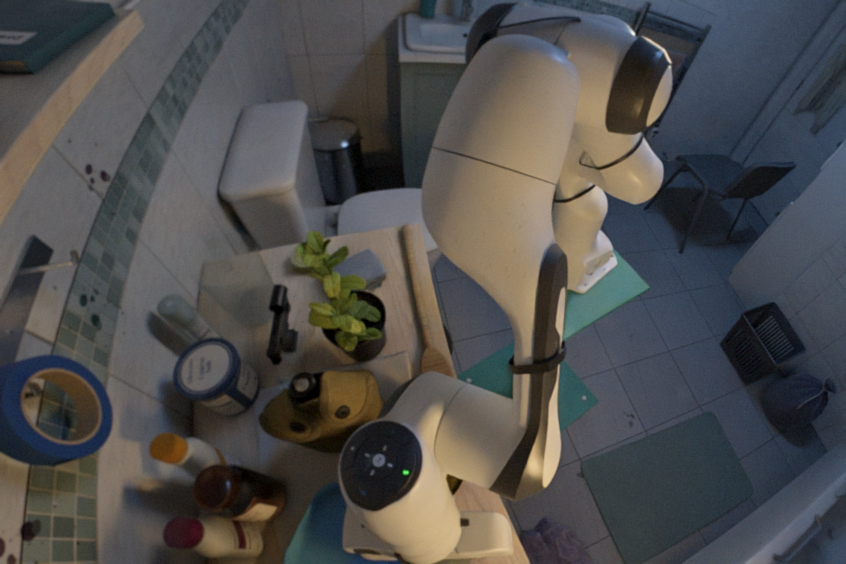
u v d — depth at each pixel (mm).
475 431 307
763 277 2243
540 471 326
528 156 242
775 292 2203
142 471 235
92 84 119
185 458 260
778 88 2634
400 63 989
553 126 247
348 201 1017
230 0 467
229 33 489
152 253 308
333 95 1158
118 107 228
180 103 356
